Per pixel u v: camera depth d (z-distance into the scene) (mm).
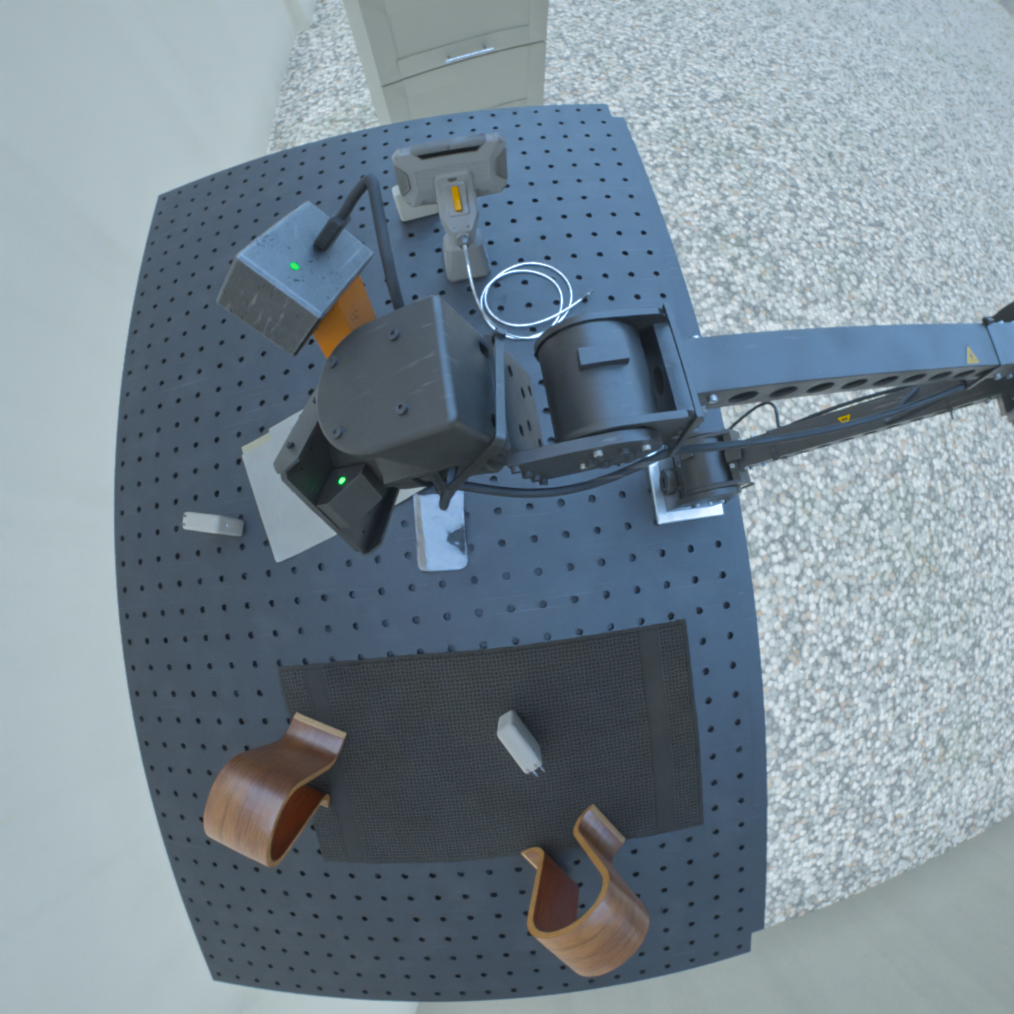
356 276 194
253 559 711
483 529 716
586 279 765
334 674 688
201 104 1173
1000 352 205
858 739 1427
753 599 704
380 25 1083
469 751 675
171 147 1063
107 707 820
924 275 1660
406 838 656
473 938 638
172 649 693
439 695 685
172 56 954
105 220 849
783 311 1620
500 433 186
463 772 670
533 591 705
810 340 216
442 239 776
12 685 581
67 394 792
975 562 1499
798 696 1453
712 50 1840
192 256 785
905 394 359
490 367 215
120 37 725
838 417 416
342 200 792
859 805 1393
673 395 218
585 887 647
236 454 732
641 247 774
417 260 771
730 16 1902
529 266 768
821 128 1769
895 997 819
